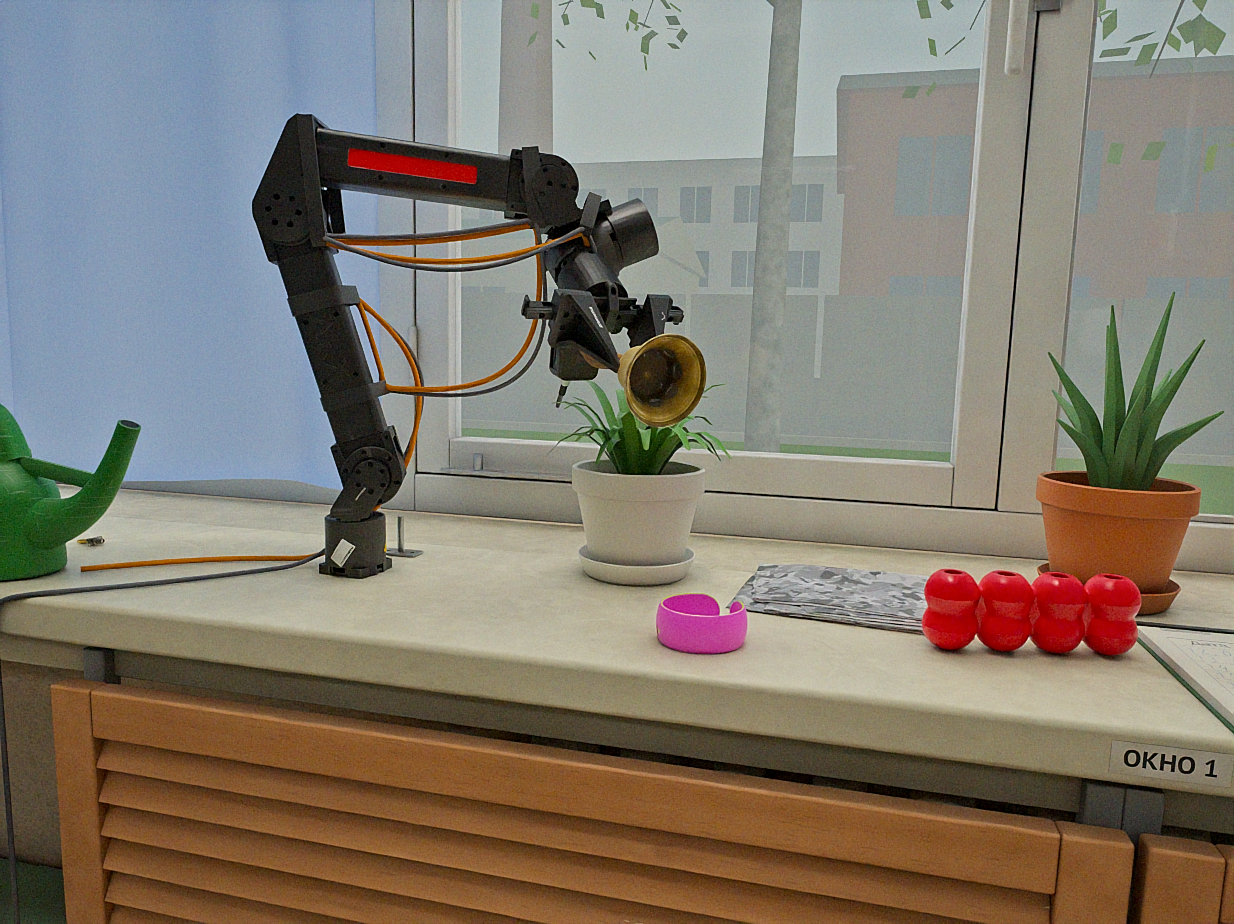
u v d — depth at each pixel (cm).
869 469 104.4
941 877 60.5
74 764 77.7
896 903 60.6
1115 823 59.8
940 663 65.9
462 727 85.4
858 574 86.8
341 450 84.5
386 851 70.8
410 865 71.4
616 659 65.0
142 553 93.4
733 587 85.7
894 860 59.9
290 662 70.5
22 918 109.3
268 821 73.8
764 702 60.9
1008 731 56.9
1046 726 56.3
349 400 83.6
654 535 84.4
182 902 77.5
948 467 102.1
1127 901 56.4
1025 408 99.1
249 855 74.6
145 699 74.9
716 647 66.4
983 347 99.5
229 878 75.8
